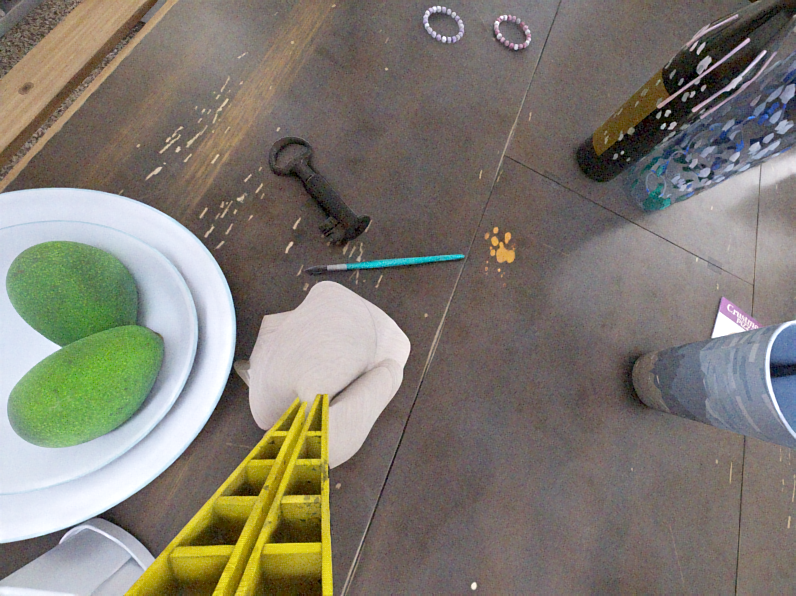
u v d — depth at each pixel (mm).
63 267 227
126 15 670
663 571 364
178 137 349
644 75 551
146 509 274
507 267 406
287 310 335
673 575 365
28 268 219
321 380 124
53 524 212
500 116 458
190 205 337
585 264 434
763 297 496
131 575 244
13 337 267
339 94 407
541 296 408
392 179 397
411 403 342
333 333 178
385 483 320
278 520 71
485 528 331
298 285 343
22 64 603
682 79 326
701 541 382
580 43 532
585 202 458
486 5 502
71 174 318
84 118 332
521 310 397
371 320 284
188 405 257
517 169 444
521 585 327
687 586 366
